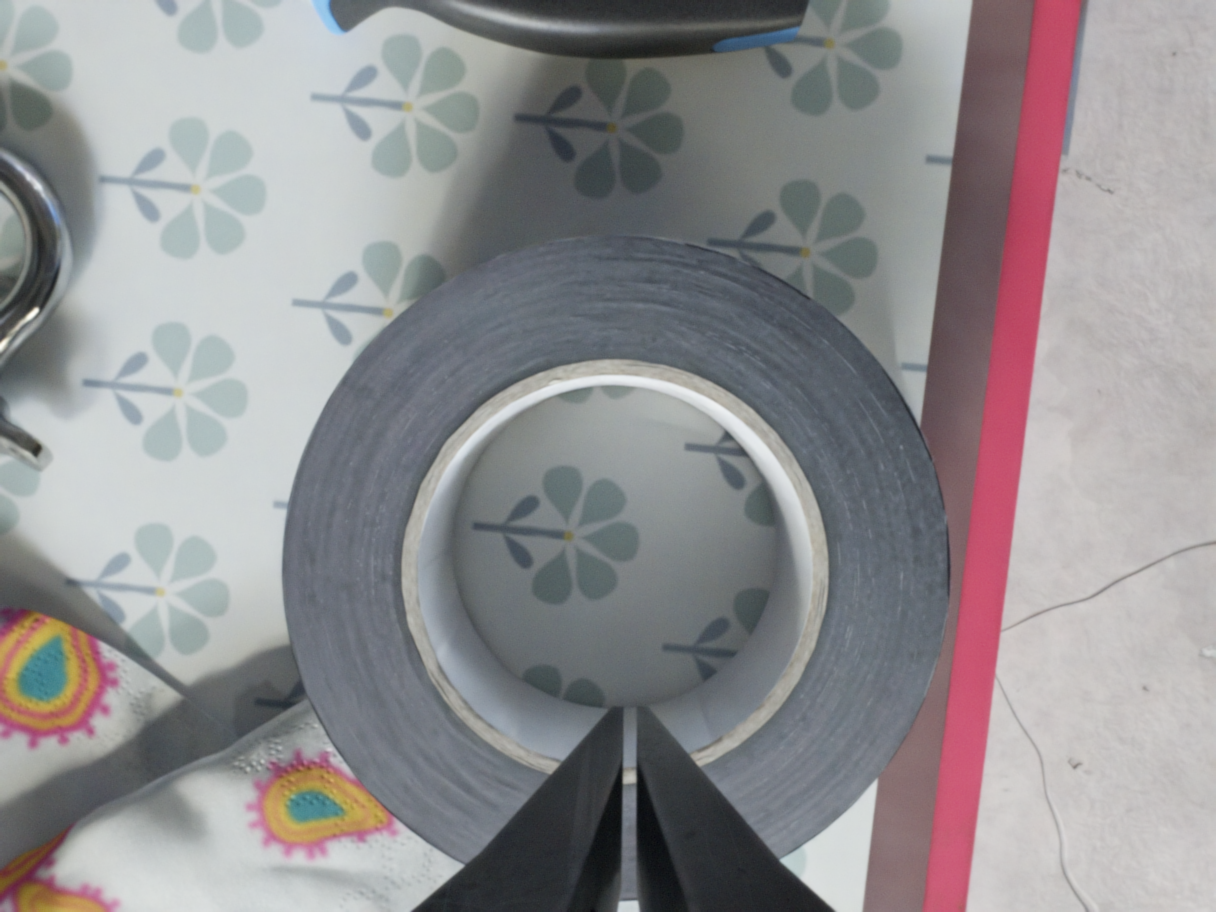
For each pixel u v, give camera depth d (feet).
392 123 0.704
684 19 0.644
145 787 0.689
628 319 0.579
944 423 0.708
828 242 0.700
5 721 0.708
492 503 0.713
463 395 0.583
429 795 0.593
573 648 0.716
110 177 0.709
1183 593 3.256
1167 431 3.235
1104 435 3.240
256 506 0.717
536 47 0.667
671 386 0.600
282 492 0.716
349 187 0.706
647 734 0.366
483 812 0.593
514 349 0.581
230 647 0.722
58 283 0.685
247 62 0.704
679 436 0.708
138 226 0.710
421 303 0.582
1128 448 3.240
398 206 0.706
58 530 0.721
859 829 0.717
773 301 0.577
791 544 0.647
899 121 0.696
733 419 0.601
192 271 0.711
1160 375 3.228
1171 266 3.213
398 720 0.592
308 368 0.712
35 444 0.672
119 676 0.719
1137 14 3.182
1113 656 3.269
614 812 0.333
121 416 0.716
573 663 0.717
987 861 3.307
